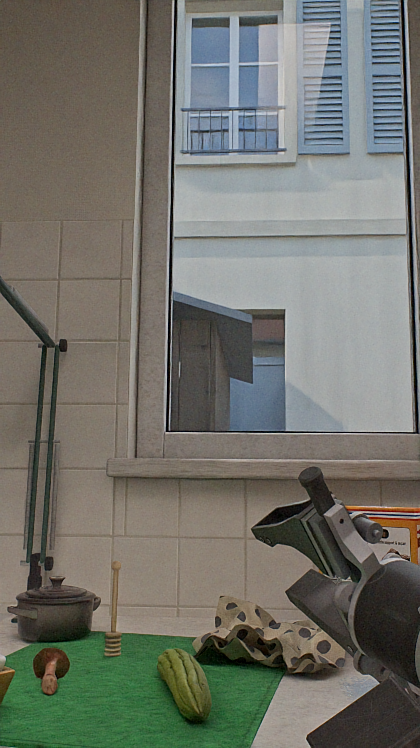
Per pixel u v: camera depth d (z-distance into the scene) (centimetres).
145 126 132.9
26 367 119.4
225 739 56.9
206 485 114.4
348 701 68.6
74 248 122.1
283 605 110.8
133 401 122.1
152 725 60.0
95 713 63.0
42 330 110.2
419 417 123.1
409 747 27.4
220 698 67.8
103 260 121.4
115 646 84.0
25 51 129.4
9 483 116.5
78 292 120.8
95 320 119.9
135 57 127.8
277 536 42.7
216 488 114.2
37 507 115.6
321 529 37.6
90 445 116.6
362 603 36.6
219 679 74.5
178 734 57.9
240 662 81.0
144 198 130.6
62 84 127.9
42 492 116.0
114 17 129.3
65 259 121.9
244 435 122.7
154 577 112.7
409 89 131.2
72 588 95.7
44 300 121.0
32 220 124.2
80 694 68.6
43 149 126.2
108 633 84.4
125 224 122.2
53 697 67.6
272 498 113.4
